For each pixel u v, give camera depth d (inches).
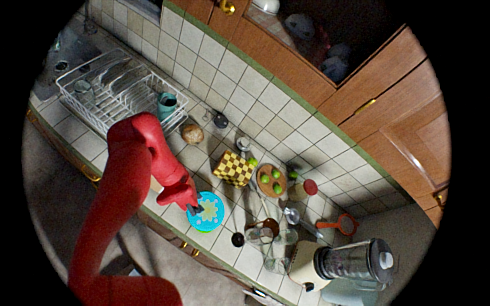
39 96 25.13
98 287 5.14
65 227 45.25
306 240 33.65
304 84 14.23
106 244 7.23
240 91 32.82
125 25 33.88
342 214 37.58
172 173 17.20
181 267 53.32
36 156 48.76
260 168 36.31
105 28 36.77
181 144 32.35
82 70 29.67
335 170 34.75
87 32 33.94
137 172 10.00
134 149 11.08
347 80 12.62
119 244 49.50
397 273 25.01
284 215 34.22
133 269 42.01
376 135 14.04
